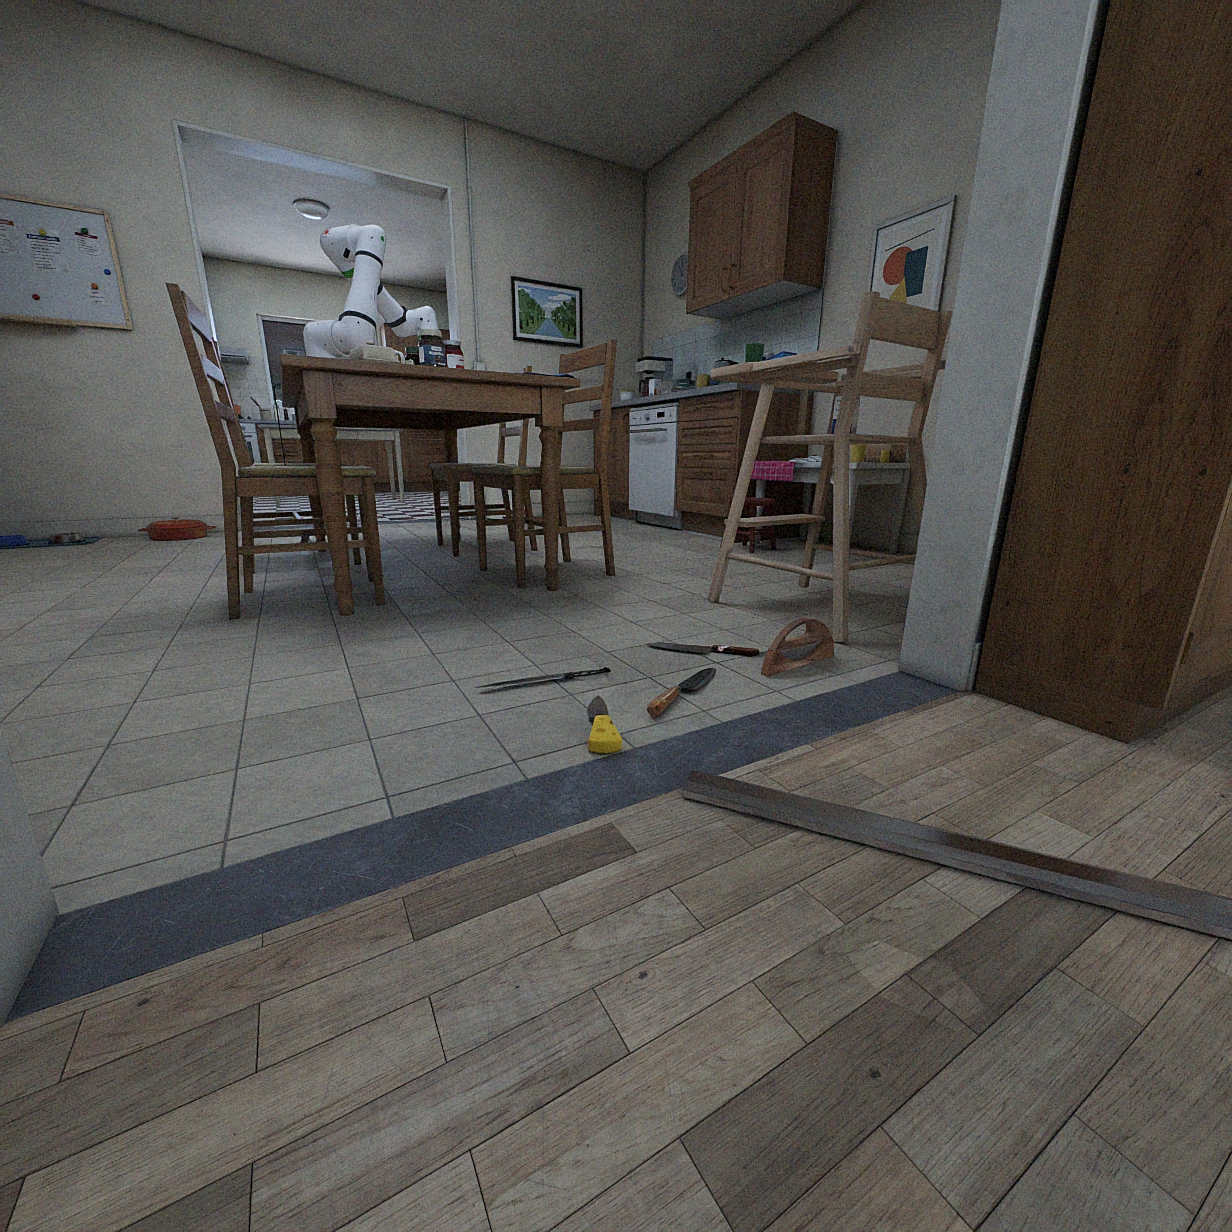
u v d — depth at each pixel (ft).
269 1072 1.518
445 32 10.018
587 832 2.497
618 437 14.232
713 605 6.359
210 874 2.233
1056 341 3.349
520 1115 1.423
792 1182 1.294
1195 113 2.748
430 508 17.951
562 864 2.300
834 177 10.159
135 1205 1.248
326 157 11.490
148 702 3.780
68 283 10.082
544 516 6.730
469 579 7.621
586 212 14.373
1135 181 2.964
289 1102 1.448
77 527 10.923
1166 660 3.103
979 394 3.664
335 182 15.545
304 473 5.706
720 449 10.965
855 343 4.754
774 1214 1.239
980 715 3.666
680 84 11.372
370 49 10.449
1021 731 3.452
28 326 9.990
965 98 8.184
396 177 12.199
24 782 2.850
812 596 6.803
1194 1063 1.556
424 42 10.263
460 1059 1.554
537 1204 1.254
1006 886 2.197
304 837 2.453
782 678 4.261
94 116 9.786
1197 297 2.822
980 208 3.521
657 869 2.276
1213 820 2.609
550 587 6.969
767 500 9.702
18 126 9.389
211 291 21.761
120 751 3.157
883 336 4.841
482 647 4.910
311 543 5.870
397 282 24.466
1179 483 2.967
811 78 10.303
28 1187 1.277
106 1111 1.426
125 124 9.992
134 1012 1.679
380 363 5.261
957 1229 1.217
